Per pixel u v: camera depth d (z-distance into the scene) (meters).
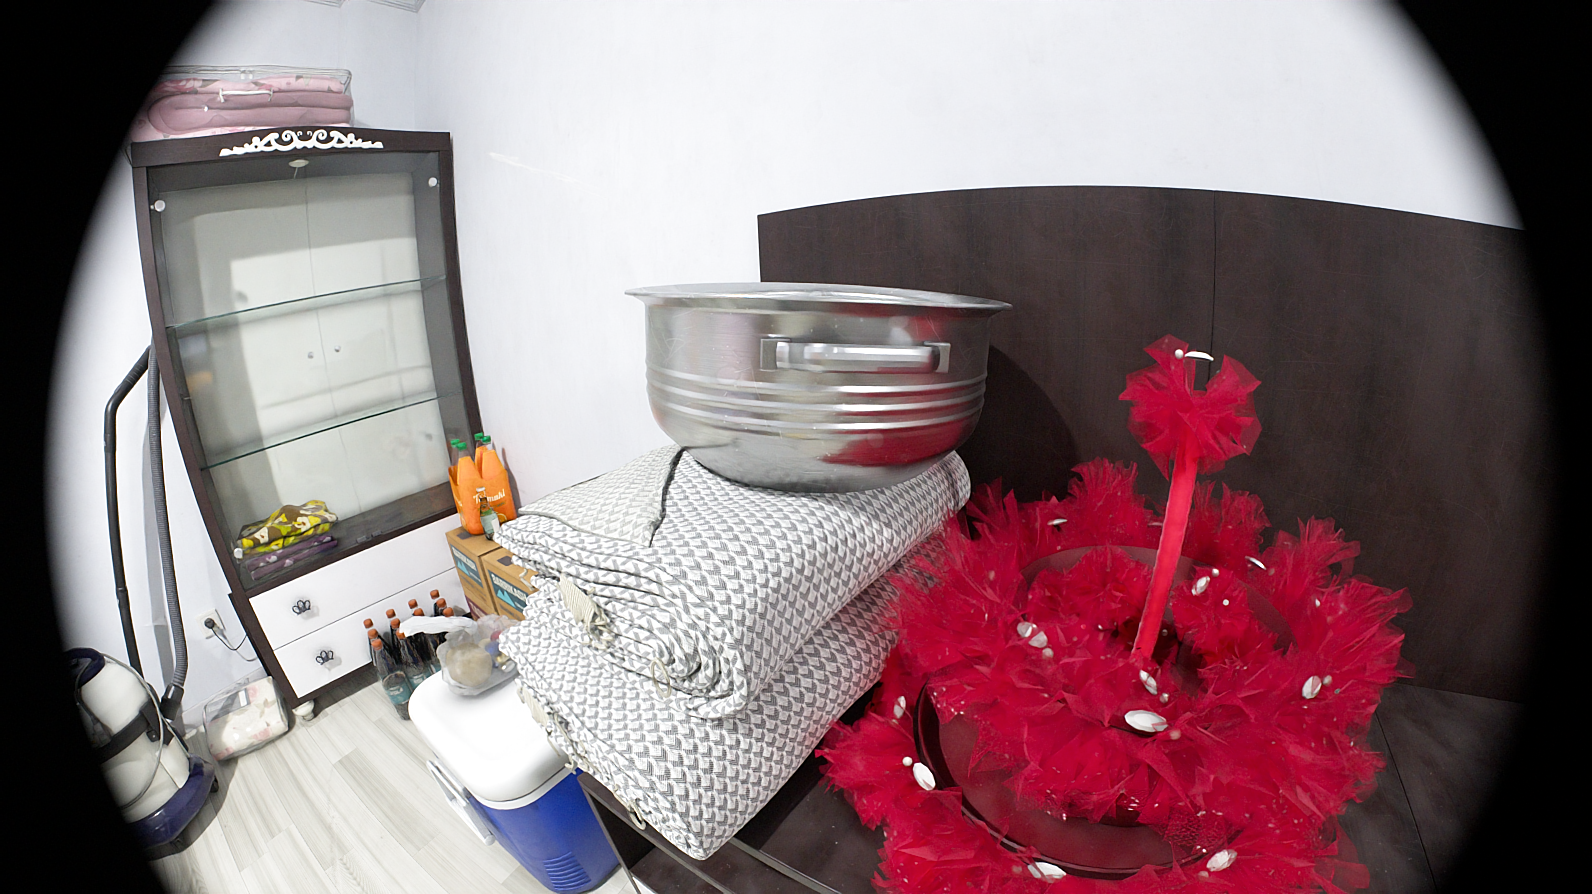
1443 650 0.374
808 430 0.393
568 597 0.377
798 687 0.428
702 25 0.736
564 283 1.155
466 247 1.418
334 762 1.043
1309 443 0.453
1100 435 0.608
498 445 1.621
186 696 1.001
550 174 1.078
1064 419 0.629
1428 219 0.299
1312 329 0.420
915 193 0.646
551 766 0.735
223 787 0.845
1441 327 0.322
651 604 0.355
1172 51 0.413
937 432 0.425
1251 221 0.427
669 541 0.372
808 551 0.399
